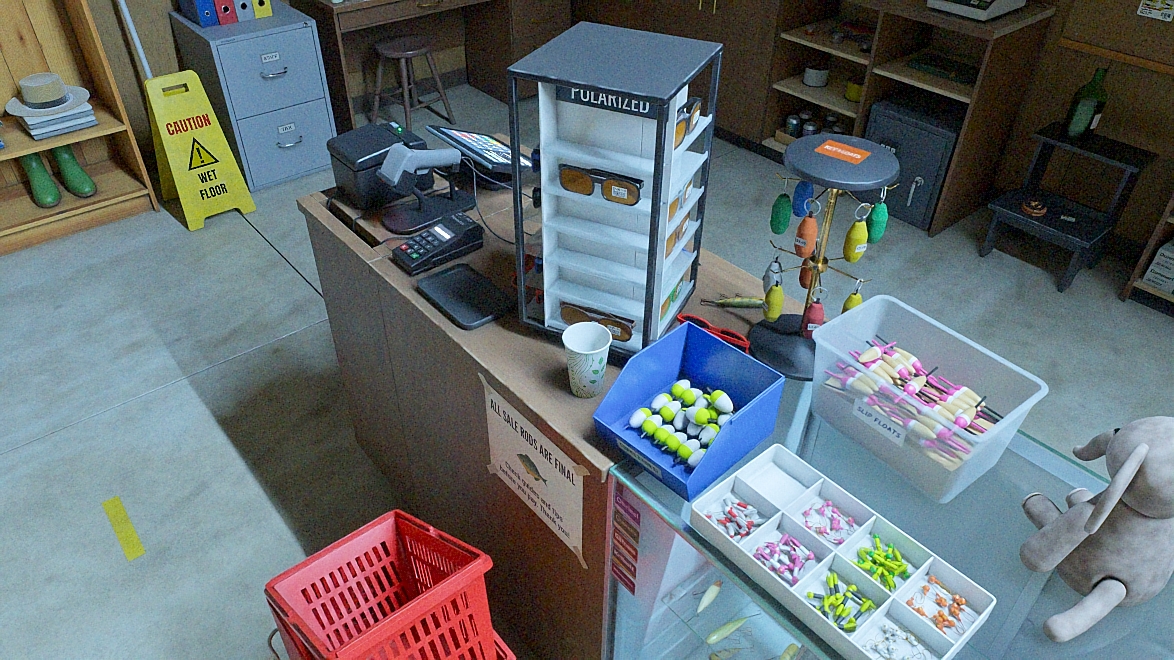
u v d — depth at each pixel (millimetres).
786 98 4006
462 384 1558
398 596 1774
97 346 2891
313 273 3270
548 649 1773
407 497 2186
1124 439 956
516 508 1592
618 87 1121
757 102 3950
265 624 2026
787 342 1441
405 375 1801
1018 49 3180
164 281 3217
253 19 3605
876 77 3495
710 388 1352
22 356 2844
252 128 3657
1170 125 3070
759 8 3727
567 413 1321
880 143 3559
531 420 1378
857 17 3877
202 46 3472
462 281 1612
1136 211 3276
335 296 1979
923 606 1038
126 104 3752
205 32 3460
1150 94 3081
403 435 1991
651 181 1234
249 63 3513
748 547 1095
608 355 1439
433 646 1573
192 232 3514
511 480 1552
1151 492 928
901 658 981
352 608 1611
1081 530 998
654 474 1206
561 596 1589
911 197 3503
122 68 3672
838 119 3991
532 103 4673
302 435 2548
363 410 2188
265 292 3162
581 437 1278
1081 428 2599
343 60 3810
